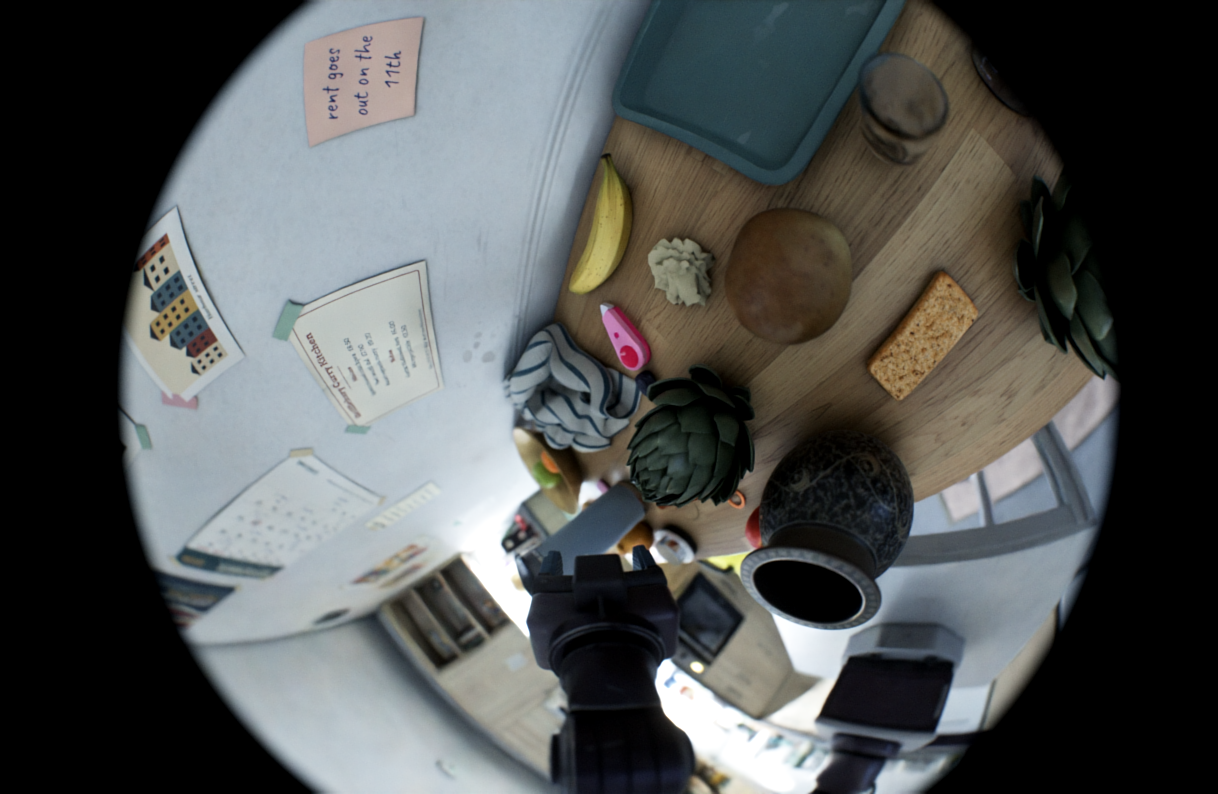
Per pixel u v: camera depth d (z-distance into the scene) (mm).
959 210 66
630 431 425
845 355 176
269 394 138
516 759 871
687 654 1363
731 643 1482
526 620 132
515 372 418
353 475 321
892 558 109
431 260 214
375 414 289
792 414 231
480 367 401
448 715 905
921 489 151
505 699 1050
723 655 1416
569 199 270
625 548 490
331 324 168
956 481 122
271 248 81
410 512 577
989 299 72
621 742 54
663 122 155
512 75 117
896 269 121
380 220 146
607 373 374
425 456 459
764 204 168
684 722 1331
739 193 176
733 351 250
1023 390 61
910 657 143
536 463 678
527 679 1189
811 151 106
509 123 155
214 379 72
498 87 120
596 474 584
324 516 304
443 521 825
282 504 205
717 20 85
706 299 245
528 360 396
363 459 321
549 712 1075
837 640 298
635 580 174
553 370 381
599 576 150
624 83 150
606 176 219
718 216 199
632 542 489
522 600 1734
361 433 285
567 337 421
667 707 1462
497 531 1941
